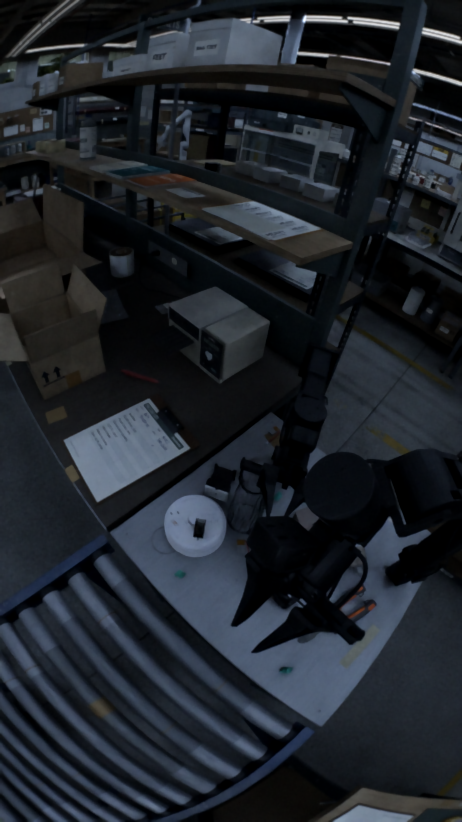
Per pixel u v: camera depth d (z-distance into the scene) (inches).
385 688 40.81
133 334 45.77
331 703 18.00
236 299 44.73
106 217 65.54
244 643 21.33
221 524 26.90
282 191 54.17
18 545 48.25
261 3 23.38
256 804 16.50
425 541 21.87
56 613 19.48
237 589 24.66
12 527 50.32
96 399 36.27
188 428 35.99
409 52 19.38
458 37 61.05
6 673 13.50
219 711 35.81
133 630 43.67
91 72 41.78
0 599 39.37
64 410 34.14
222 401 39.75
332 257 32.99
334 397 93.81
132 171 42.93
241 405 39.83
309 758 29.63
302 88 26.94
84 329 33.16
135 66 30.25
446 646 46.85
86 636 19.02
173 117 41.47
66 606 20.45
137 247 61.82
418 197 114.98
